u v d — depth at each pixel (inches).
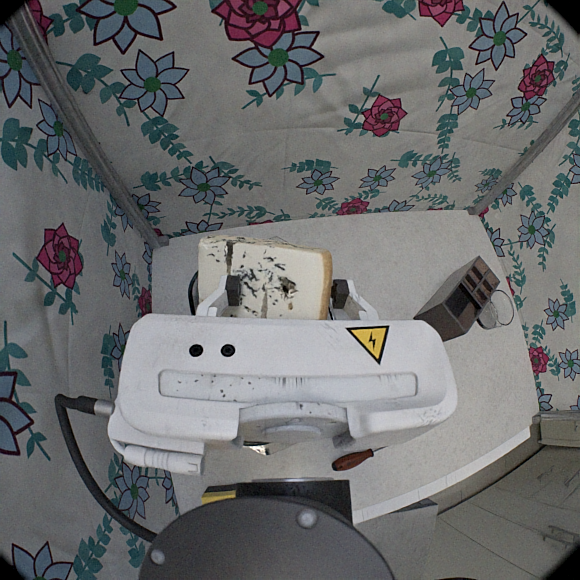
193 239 21.12
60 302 8.54
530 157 15.08
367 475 15.67
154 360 5.24
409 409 4.47
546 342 17.02
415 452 16.27
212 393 4.99
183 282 19.82
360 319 6.80
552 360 16.23
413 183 19.40
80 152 10.03
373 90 11.13
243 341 5.78
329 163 16.37
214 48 8.04
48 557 3.37
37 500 4.34
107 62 7.01
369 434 4.35
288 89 10.76
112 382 11.51
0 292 5.31
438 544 29.62
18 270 6.23
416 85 10.72
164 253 20.57
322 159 15.93
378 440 4.87
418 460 16.05
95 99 8.40
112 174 12.51
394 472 15.75
